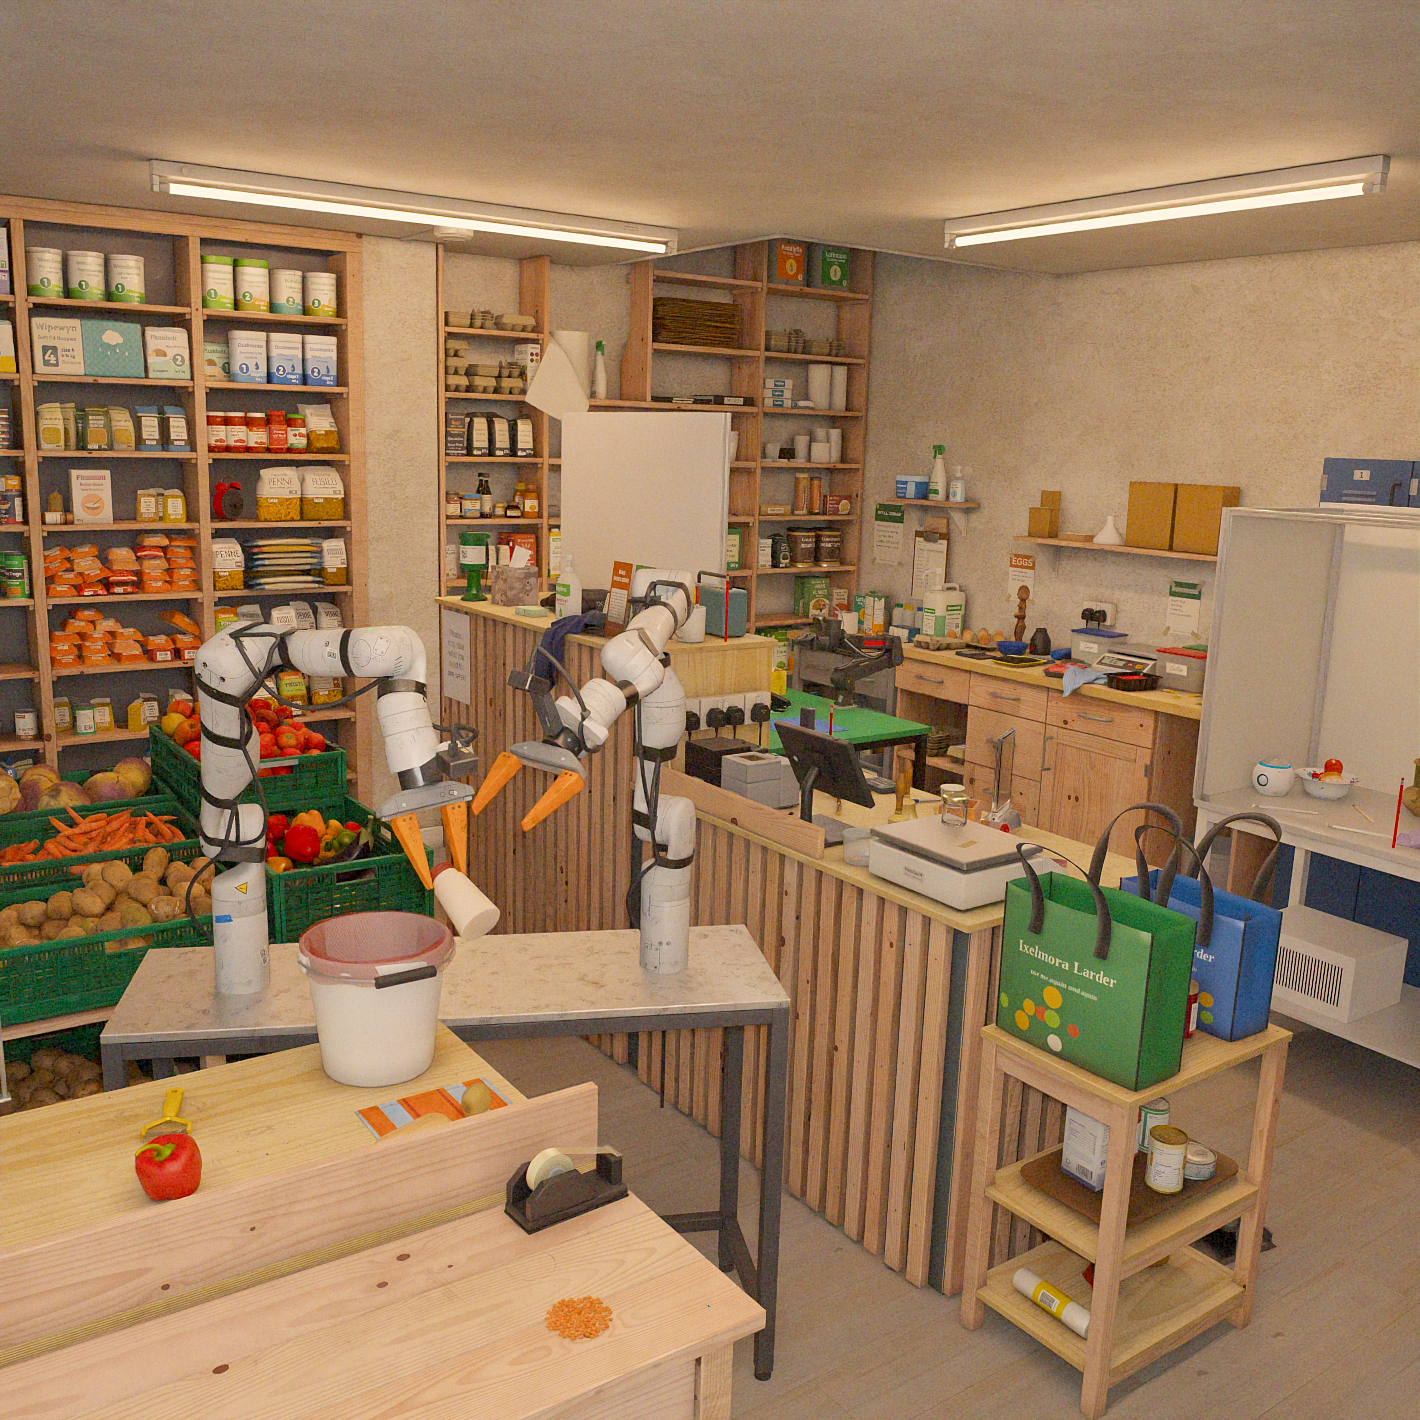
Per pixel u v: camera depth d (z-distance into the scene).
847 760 2.996
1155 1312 2.604
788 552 6.594
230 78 2.836
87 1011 2.883
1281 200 3.420
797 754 3.169
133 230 4.608
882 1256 2.932
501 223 4.733
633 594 2.323
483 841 4.388
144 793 3.973
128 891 3.107
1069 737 5.121
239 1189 1.509
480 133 3.311
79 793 3.590
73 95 3.006
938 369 6.265
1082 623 5.711
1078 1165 2.634
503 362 5.754
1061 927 2.411
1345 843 3.496
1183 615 5.292
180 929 2.976
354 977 1.910
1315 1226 3.085
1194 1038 2.555
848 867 2.896
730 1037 2.743
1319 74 2.548
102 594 4.781
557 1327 1.457
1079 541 5.516
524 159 3.614
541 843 4.045
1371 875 4.292
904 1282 2.842
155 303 4.892
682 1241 1.624
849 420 6.768
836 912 2.932
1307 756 4.190
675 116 3.080
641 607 2.282
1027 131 3.110
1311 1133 3.516
